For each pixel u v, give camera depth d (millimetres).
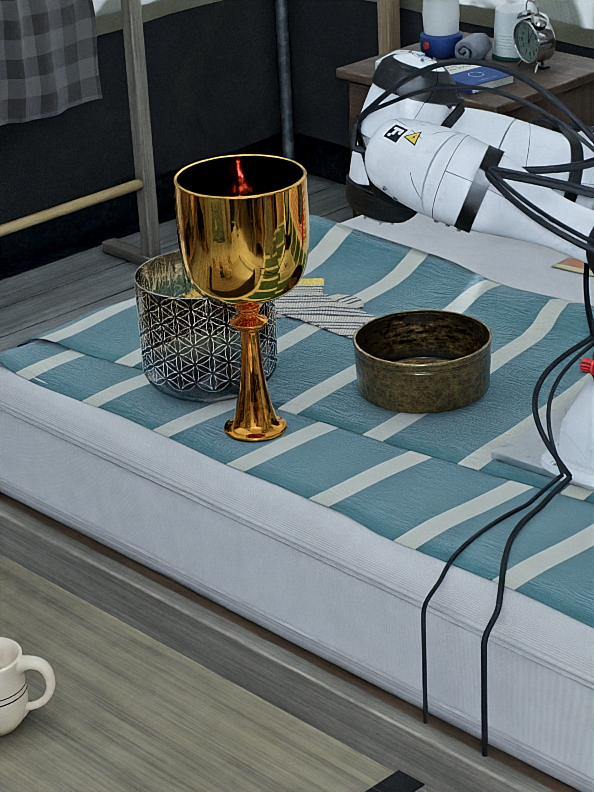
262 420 2809
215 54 5272
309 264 3395
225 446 2800
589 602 2378
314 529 2607
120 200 5201
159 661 2511
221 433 2837
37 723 2399
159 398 2953
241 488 2706
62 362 3088
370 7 5165
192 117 5285
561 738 2369
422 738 2512
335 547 2577
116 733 2373
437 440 2781
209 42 5248
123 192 4848
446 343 2983
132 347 3123
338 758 2306
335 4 5243
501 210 2417
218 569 2775
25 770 2314
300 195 2655
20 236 5019
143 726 2383
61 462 2983
